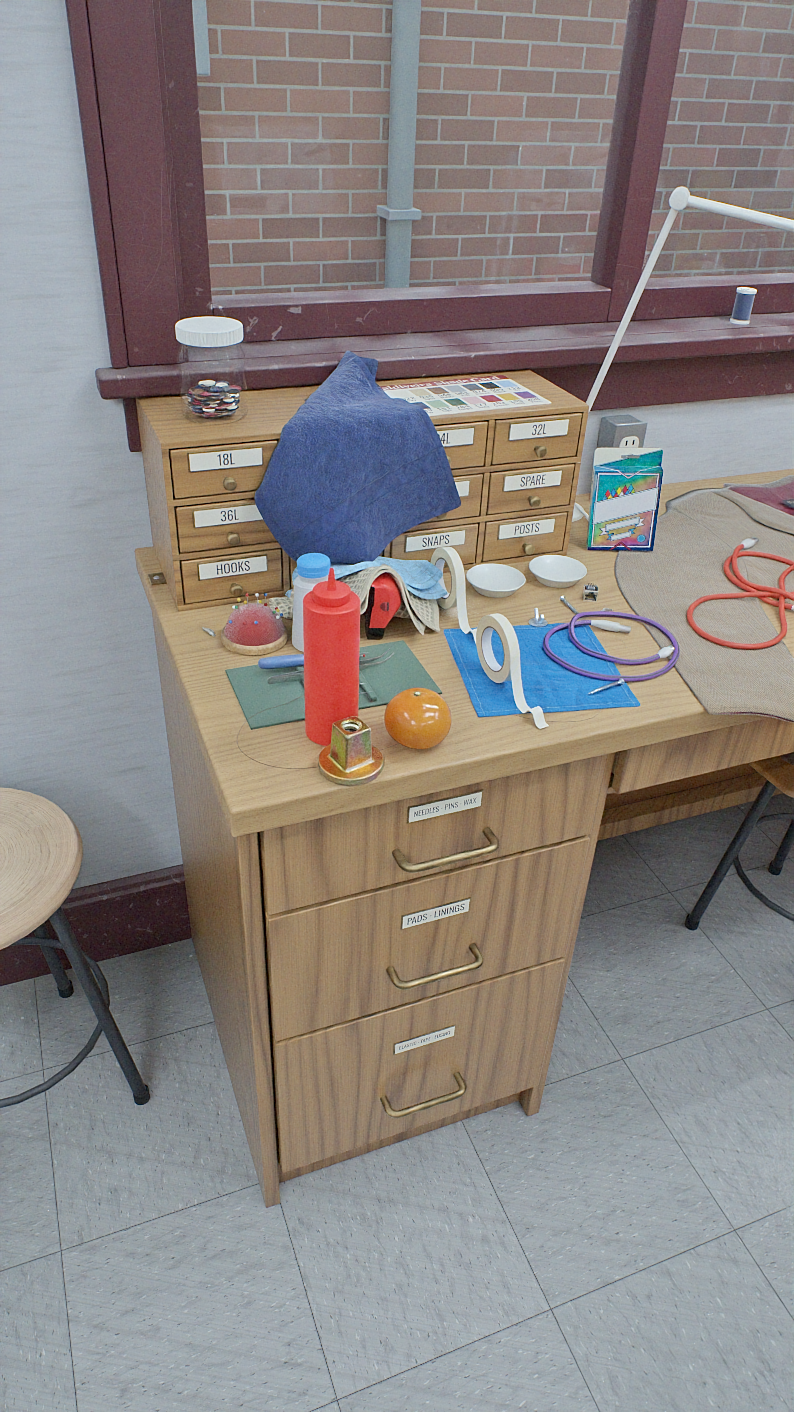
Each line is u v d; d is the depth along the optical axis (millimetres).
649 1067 1610
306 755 975
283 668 1102
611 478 1340
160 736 1547
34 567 1319
